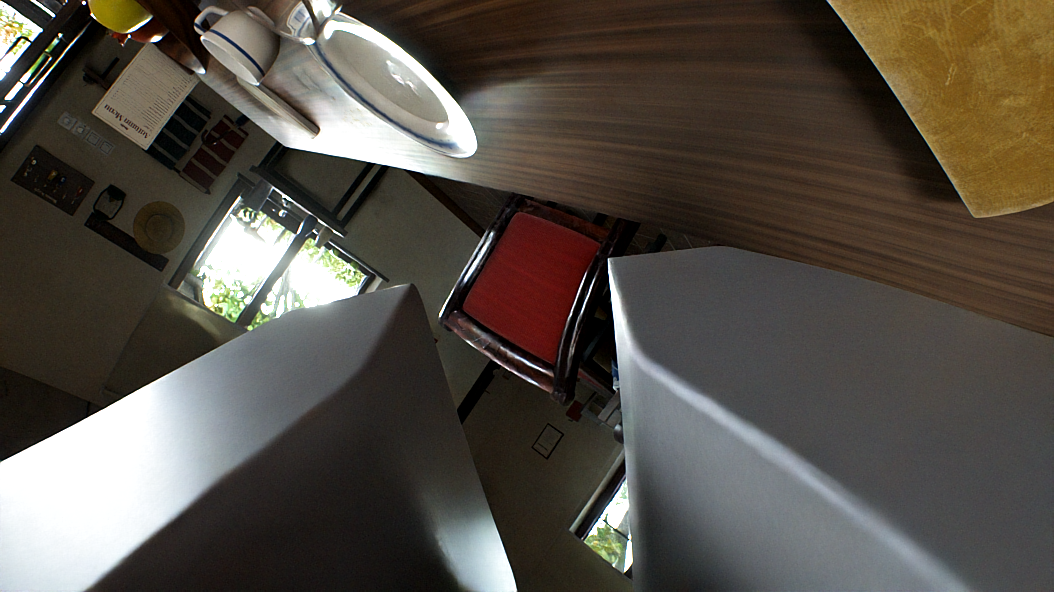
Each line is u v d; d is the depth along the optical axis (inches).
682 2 7.53
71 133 95.83
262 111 40.75
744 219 12.66
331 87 23.20
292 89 27.82
